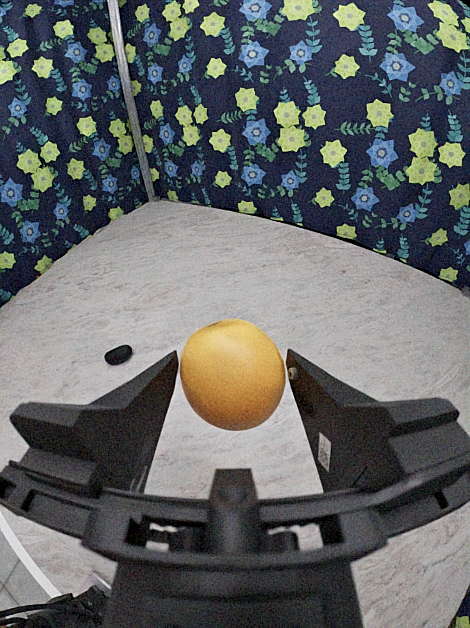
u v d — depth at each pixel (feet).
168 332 1.661
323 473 0.261
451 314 1.619
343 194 2.032
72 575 0.667
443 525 0.693
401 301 1.744
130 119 2.287
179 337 1.627
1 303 2.012
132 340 1.631
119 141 2.420
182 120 2.208
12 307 1.997
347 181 1.908
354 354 1.456
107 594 0.616
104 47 1.390
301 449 1.115
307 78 1.325
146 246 2.446
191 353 0.369
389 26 0.593
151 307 1.831
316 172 2.001
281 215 2.617
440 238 1.705
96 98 1.814
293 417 1.231
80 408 0.174
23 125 1.336
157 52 1.528
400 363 1.378
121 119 2.251
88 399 1.344
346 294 1.818
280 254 2.201
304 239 2.376
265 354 0.356
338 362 1.429
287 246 2.291
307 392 0.313
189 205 3.111
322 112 1.509
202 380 0.343
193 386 0.354
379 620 0.444
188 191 3.058
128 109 2.169
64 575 0.657
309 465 1.057
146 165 2.884
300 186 2.220
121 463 0.220
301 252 2.216
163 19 1.158
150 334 1.657
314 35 0.961
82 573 0.687
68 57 1.193
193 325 1.689
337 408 0.234
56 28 0.811
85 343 1.634
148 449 0.286
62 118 1.657
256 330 0.388
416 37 0.545
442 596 0.398
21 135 1.381
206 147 2.327
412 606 0.435
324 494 0.169
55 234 2.317
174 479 1.050
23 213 1.856
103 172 2.487
